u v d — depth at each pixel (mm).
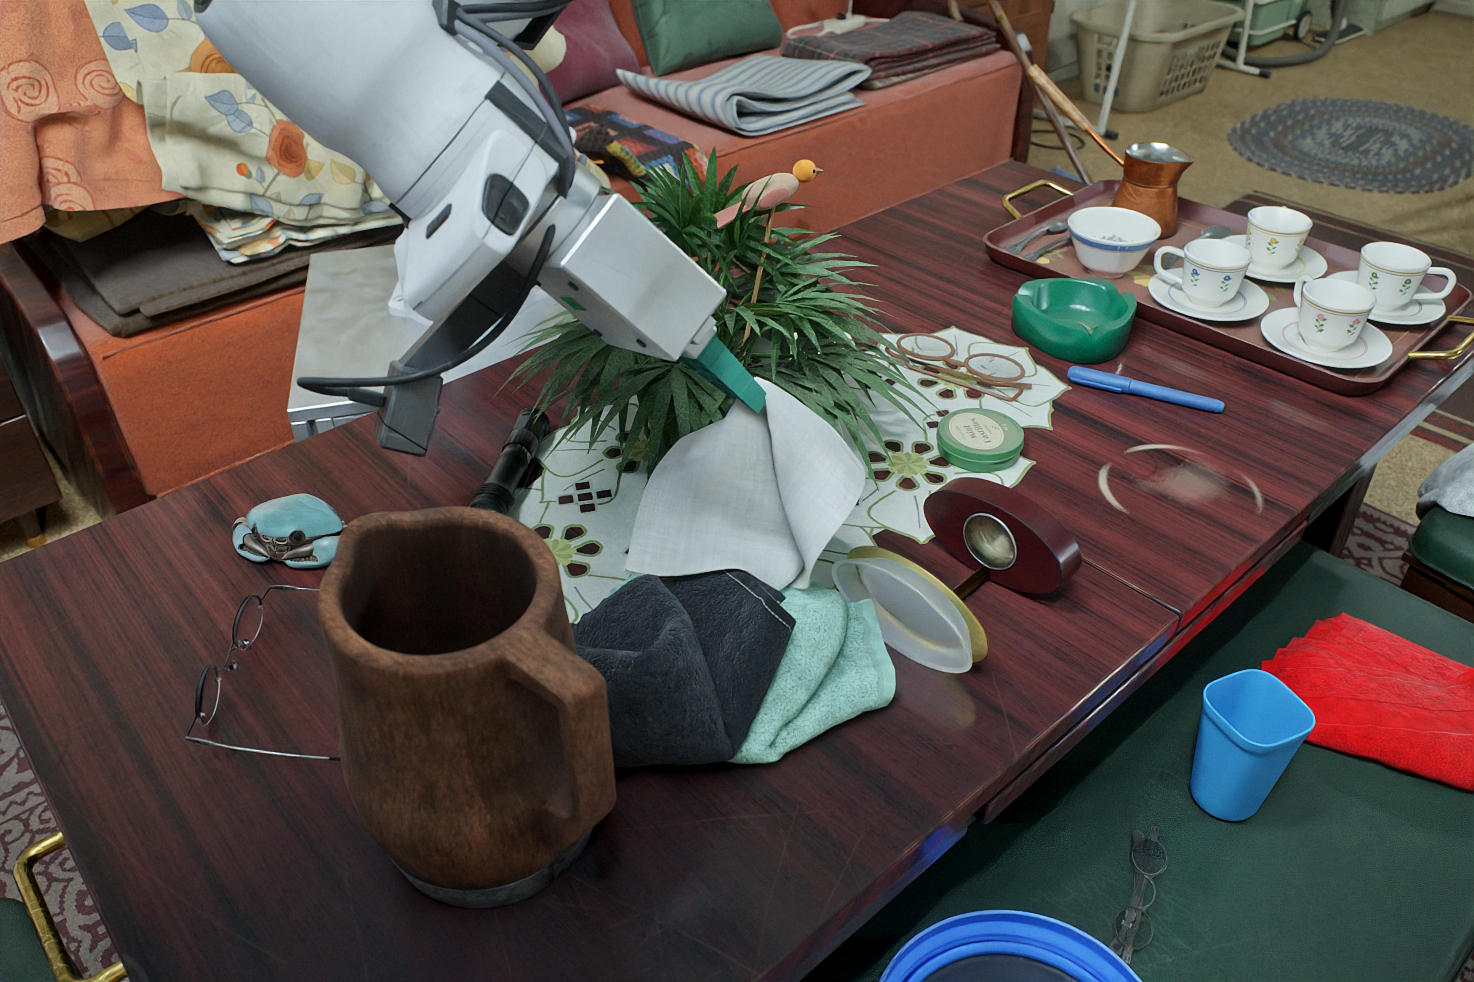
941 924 707
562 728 466
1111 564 775
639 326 548
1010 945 718
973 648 675
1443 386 979
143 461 1480
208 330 1457
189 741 652
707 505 669
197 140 1334
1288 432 907
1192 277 1048
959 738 650
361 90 497
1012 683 685
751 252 812
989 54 2396
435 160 522
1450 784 826
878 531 807
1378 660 909
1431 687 870
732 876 577
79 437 1432
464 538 543
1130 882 767
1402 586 1152
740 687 615
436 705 473
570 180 548
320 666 701
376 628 544
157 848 591
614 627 636
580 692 457
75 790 622
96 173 1298
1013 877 773
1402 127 3316
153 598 754
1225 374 983
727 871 579
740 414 642
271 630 728
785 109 2003
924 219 1265
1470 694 855
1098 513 822
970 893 763
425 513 535
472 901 554
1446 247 2626
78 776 631
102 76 1270
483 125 518
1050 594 751
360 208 1496
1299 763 849
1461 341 964
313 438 912
